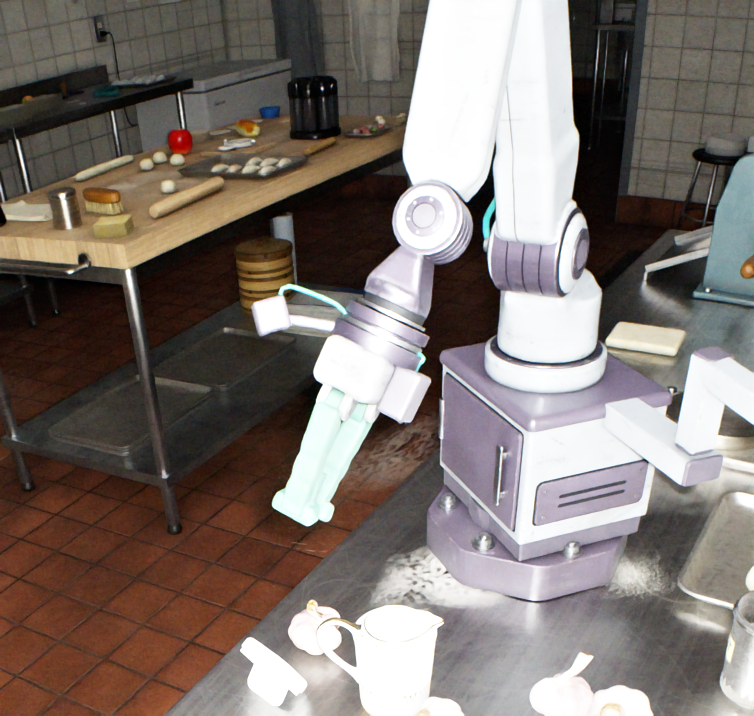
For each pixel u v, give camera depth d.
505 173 0.702
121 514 2.804
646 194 4.597
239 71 4.718
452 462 1.016
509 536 0.947
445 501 1.035
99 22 4.506
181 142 2.810
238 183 2.438
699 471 0.754
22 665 2.289
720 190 4.374
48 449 2.754
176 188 2.424
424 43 0.555
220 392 2.944
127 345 3.905
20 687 2.225
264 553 2.565
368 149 2.753
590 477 0.888
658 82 4.211
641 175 4.549
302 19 4.945
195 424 2.779
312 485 0.658
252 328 3.365
